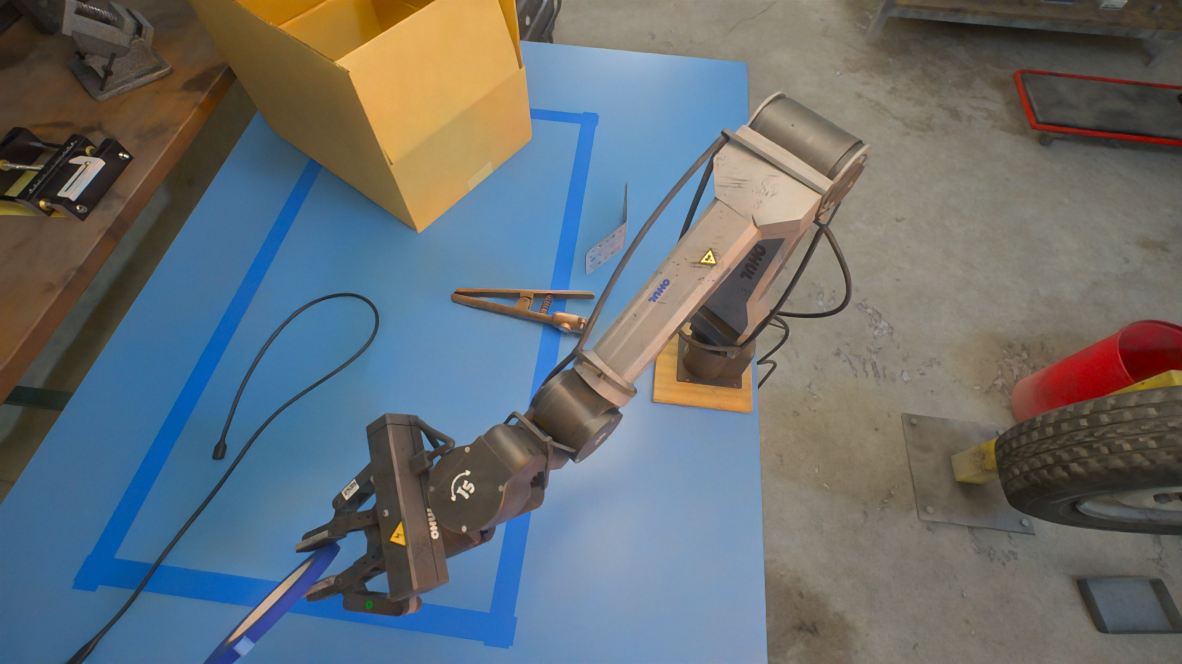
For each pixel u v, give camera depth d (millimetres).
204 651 583
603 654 590
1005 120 2419
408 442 374
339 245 856
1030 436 1033
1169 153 2336
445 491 349
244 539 639
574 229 884
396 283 823
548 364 761
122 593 608
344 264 838
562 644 594
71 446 688
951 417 1710
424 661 583
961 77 2564
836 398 1732
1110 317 1912
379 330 782
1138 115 2297
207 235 859
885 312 1899
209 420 709
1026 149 2329
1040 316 1907
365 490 458
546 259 852
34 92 922
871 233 2076
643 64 1102
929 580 1473
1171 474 845
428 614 604
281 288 813
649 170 955
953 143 2337
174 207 1233
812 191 357
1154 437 860
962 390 1757
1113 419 908
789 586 1457
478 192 919
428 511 357
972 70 2592
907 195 2179
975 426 1686
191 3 766
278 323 783
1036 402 1626
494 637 595
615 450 703
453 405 728
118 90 918
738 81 1083
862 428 1684
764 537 1517
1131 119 2283
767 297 588
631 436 712
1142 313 1924
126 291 1140
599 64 1099
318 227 873
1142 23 2467
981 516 1551
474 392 738
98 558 625
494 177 937
